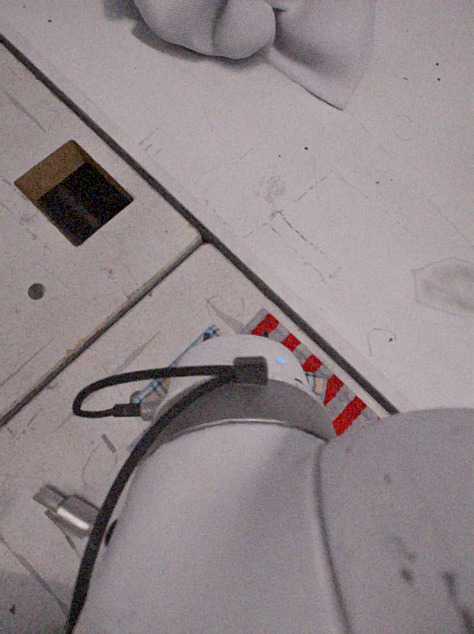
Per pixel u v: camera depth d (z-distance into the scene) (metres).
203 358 0.124
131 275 0.315
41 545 0.263
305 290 0.335
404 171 0.373
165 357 0.301
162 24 0.351
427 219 0.362
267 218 0.350
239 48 0.356
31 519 0.266
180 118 0.369
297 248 0.345
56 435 0.281
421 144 0.382
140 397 0.290
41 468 0.275
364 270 0.344
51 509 0.252
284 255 0.342
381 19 0.420
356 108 0.387
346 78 0.375
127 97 0.370
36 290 0.306
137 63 0.381
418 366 0.326
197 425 0.072
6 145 0.335
